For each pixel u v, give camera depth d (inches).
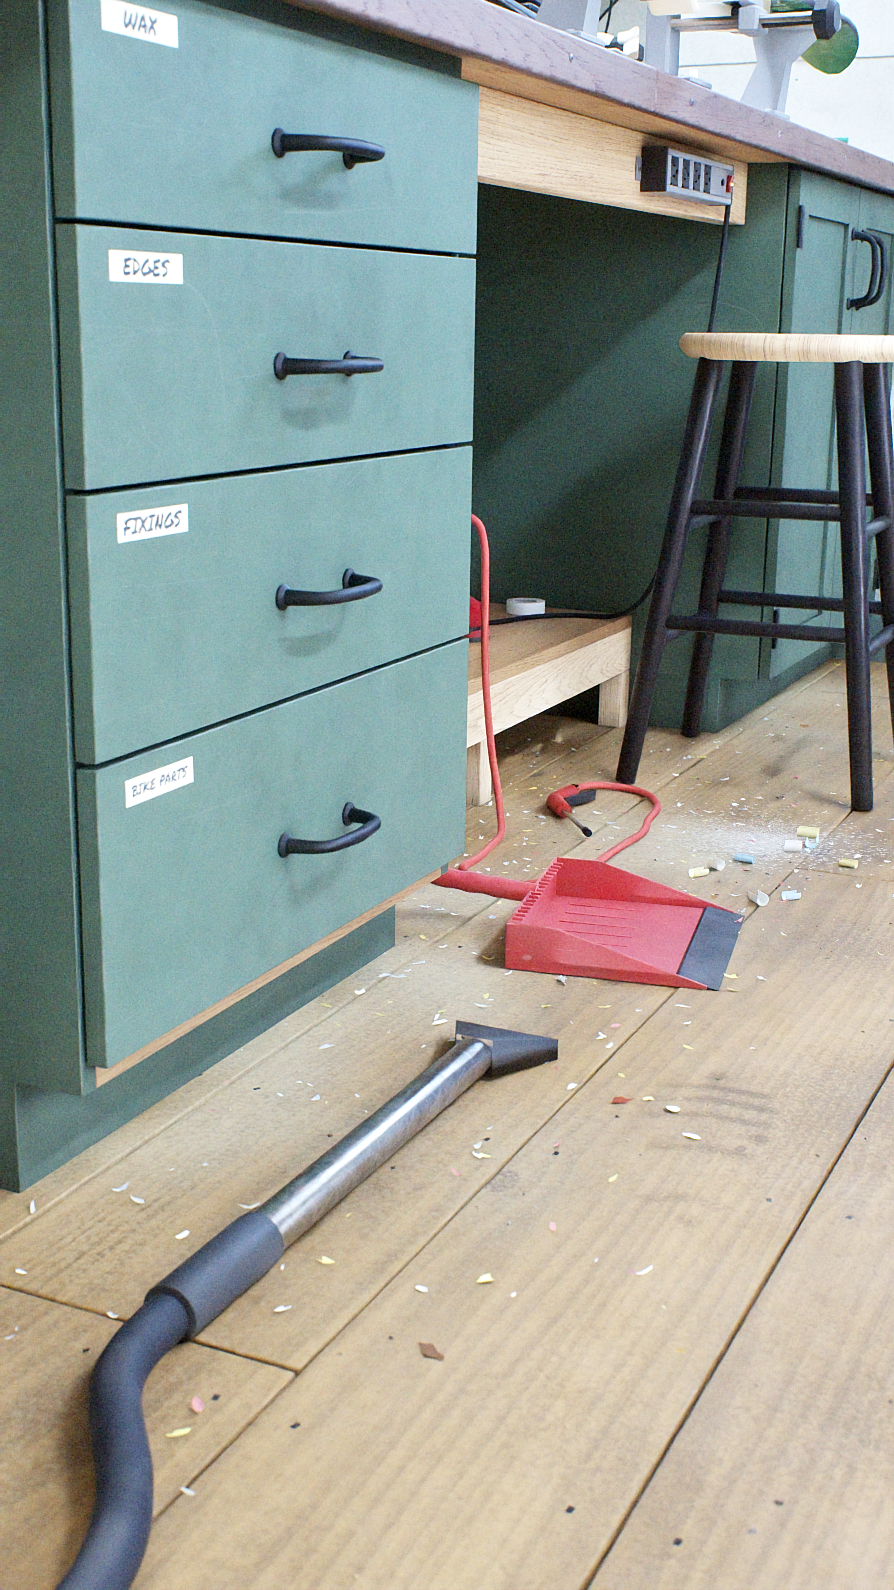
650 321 109.22
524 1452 41.09
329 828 60.78
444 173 62.54
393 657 63.58
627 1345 45.45
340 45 55.12
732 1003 68.41
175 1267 48.94
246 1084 60.67
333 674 59.69
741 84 133.46
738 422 103.69
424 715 66.50
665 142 91.56
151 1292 45.09
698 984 69.73
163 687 50.66
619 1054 63.49
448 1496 39.52
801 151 98.72
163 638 50.36
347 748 61.26
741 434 104.05
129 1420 39.99
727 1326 46.37
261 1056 62.85
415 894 80.78
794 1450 41.31
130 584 48.61
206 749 53.12
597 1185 53.84
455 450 66.11
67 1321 46.23
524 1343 45.47
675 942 74.50
